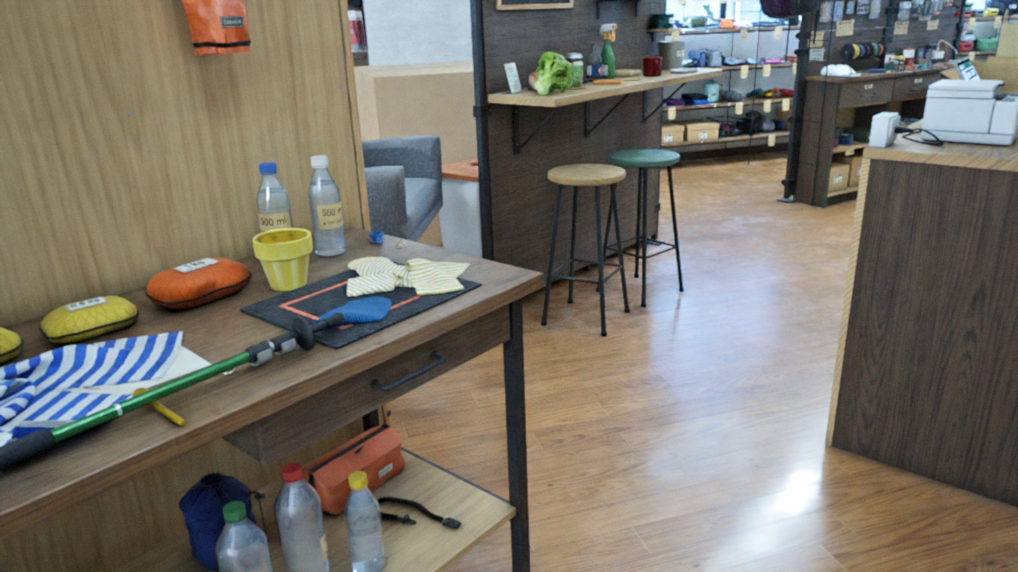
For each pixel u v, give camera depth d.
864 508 1.872
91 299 1.213
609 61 3.153
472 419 2.341
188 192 1.441
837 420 2.102
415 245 1.603
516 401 1.479
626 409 2.369
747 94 5.956
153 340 1.161
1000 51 2.607
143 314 1.274
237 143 1.498
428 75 3.797
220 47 1.315
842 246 3.860
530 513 1.895
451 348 1.302
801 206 4.636
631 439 2.204
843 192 4.630
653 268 3.632
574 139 3.239
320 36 1.594
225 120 1.469
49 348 1.153
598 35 3.219
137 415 0.947
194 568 1.431
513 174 2.971
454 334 1.301
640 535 1.803
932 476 1.973
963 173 1.724
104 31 1.271
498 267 1.448
